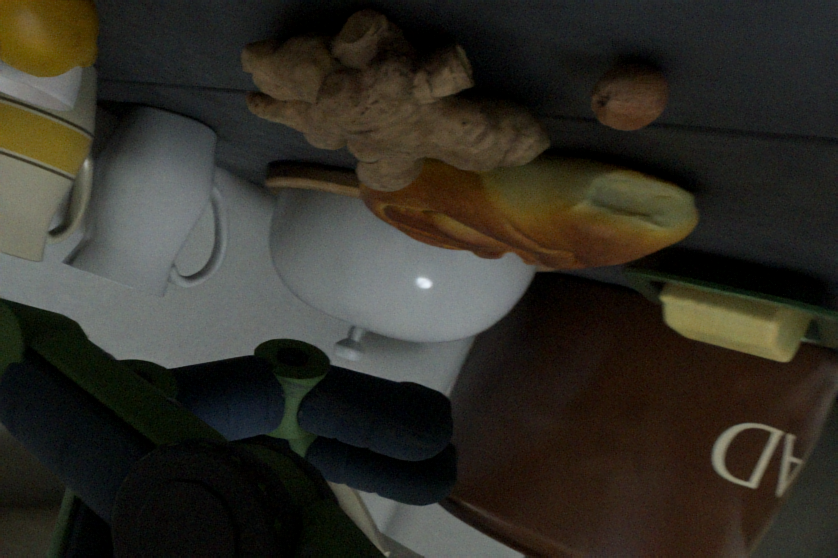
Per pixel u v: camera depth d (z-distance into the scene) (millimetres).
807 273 410
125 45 415
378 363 1131
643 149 304
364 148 295
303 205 595
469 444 752
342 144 353
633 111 227
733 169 293
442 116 273
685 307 466
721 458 621
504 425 718
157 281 585
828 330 435
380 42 254
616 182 322
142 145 554
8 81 419
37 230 500
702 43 206
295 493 79
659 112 230
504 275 544
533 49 246
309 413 132
